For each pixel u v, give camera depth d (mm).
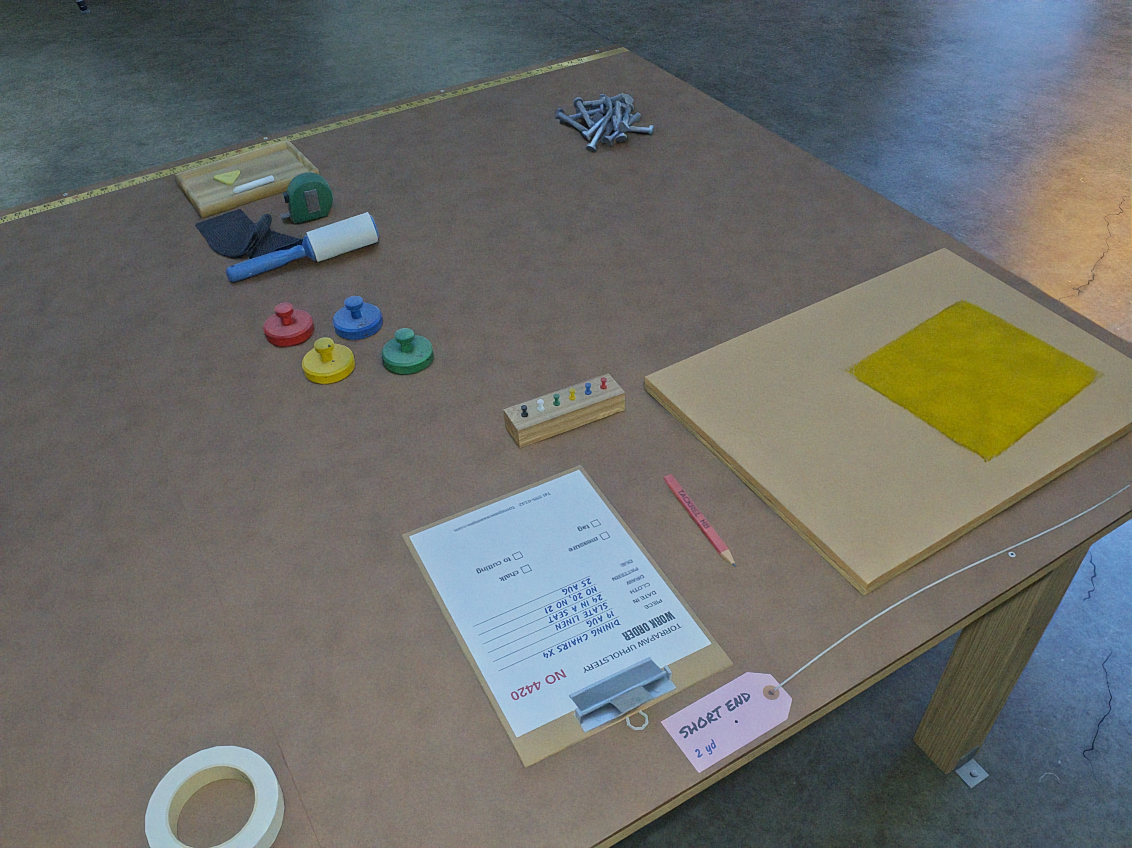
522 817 824
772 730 878
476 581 1013
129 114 4087
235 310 1402
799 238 1499
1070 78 4079
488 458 1155
